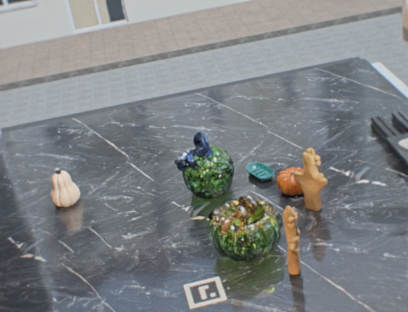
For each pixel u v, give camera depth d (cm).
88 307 140.5
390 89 206.9
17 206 179.4
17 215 175.5
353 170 170.8
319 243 147.6
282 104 208.8
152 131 205.7
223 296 137.4
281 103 209.4
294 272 139.7
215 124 203.7
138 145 199.2
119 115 219.0
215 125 203.1
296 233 136.4
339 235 149.0
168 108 218.2
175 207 168.0
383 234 147.1
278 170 176.0
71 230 165.9
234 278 141.7
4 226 171.9
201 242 154.1
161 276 145.7
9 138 216.1
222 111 210.6
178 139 198.8
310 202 157.9
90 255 156.0
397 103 198.4
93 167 191.7
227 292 138.3
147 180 181.2
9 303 145.3
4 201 182.6
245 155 185.1
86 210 172.8
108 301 141.2
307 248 146.7
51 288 147.6
